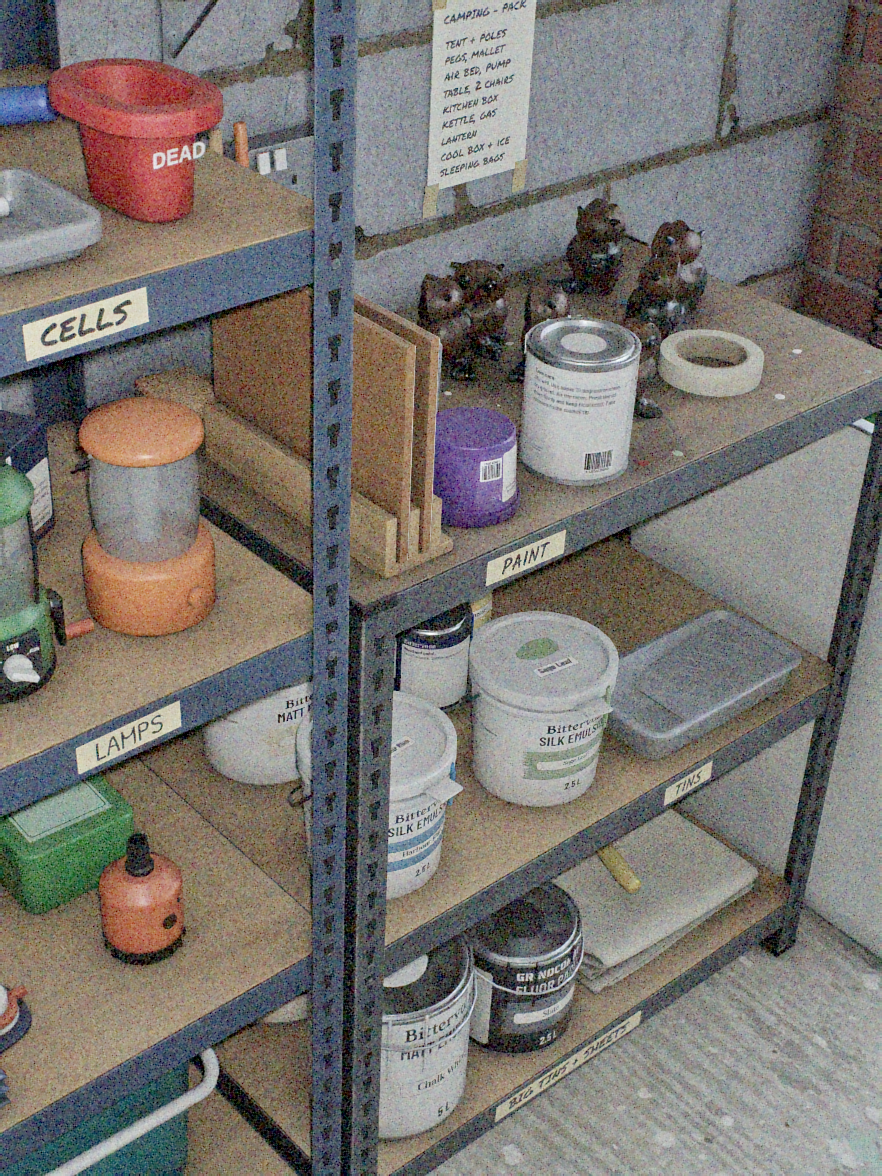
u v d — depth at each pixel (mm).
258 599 1521
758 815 2523
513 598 2311
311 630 1488
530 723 1892
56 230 1186
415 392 1495
